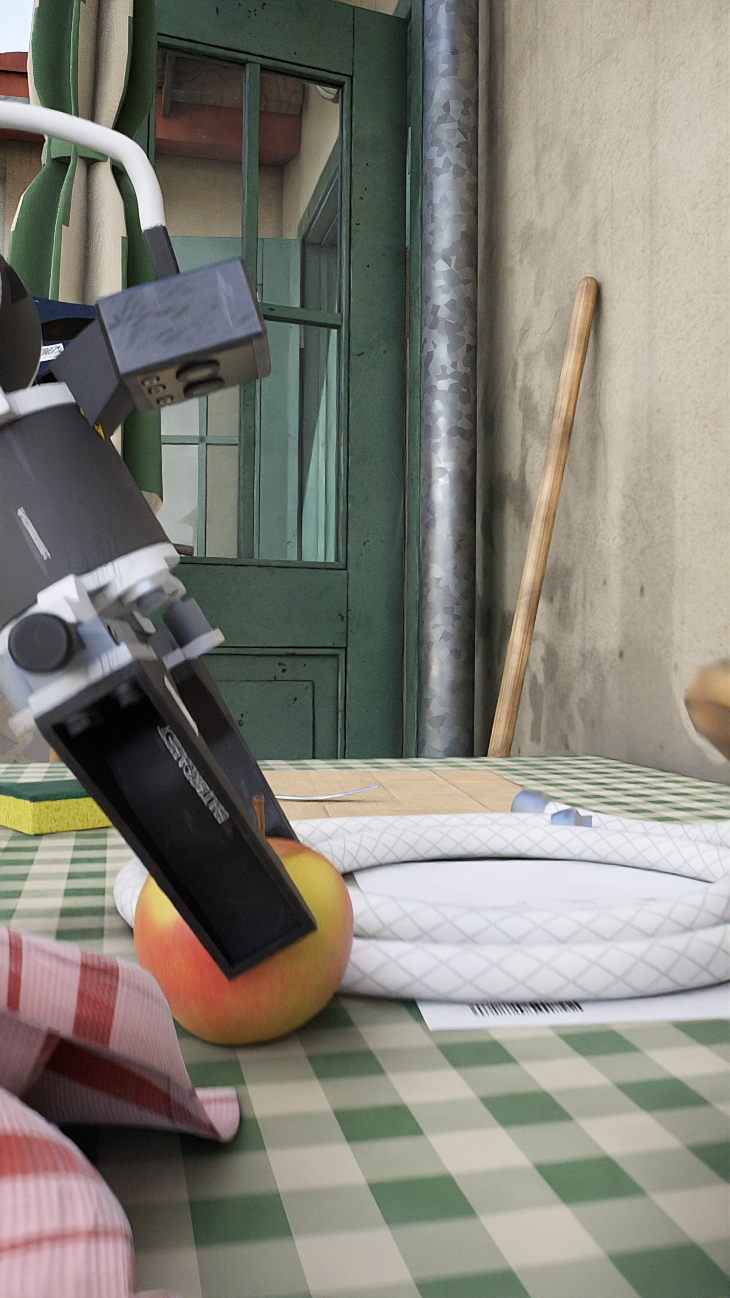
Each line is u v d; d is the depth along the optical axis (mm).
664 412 1072
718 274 973
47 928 412
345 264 1950
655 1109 253
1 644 287
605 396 1203
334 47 1936
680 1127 243
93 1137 236
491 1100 259
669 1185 216
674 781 899
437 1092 263
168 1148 231
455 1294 179
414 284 1941
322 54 1927
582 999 328
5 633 283
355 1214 205
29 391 281
